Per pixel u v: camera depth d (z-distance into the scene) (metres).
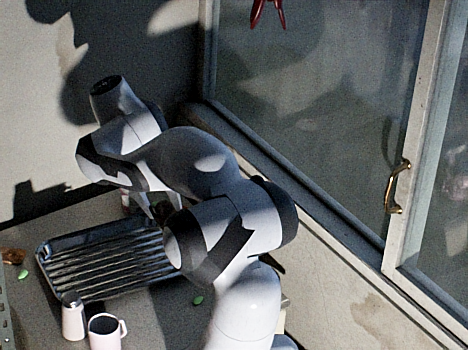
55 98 2.194
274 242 1.505
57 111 2.217
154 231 2.307
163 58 2.355
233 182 1.514
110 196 2.400
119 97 1.783
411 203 1.894
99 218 2.325
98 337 1.911
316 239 2.142
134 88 2.342
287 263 2.271
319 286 2.192
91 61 2.211
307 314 2.272
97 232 2.254
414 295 1.953
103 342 1.919
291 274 2.272
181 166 1.504
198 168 1.487
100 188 2.432
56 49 2.127
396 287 1.983
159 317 2.082
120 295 2.107
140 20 2.247
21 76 2.098
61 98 2.206
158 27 2.294
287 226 1.506
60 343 1.976
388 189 1.842
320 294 2.199
